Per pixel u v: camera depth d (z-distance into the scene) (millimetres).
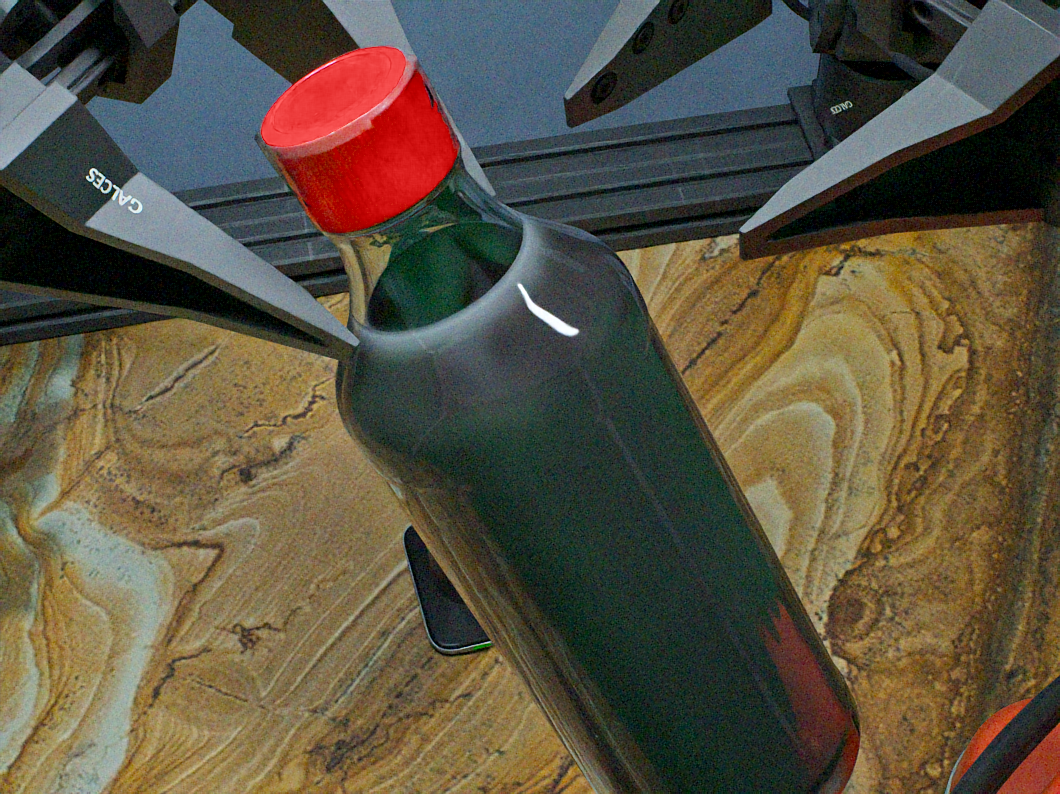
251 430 910
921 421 908
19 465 899
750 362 931
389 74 371
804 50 1530
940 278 962
